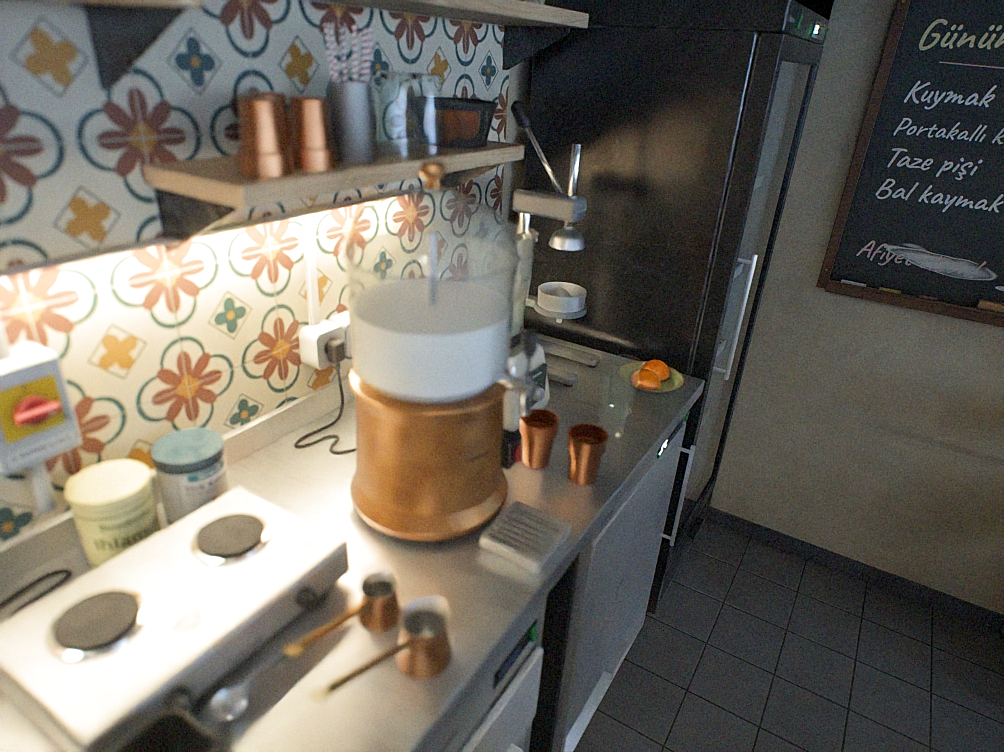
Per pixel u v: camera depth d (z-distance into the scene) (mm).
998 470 1986
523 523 1113
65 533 982
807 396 2212
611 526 1329
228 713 770
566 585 1293
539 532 1065
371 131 1067
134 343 1006
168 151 968
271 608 837
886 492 2185
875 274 1964
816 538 2375
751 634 2081
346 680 687
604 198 1686
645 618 2116
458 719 1018
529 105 1803
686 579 2289
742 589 2260
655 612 2092
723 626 2105
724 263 1585
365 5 1184
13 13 764
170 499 1026
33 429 841
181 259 1034
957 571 2154
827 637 2088
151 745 655
